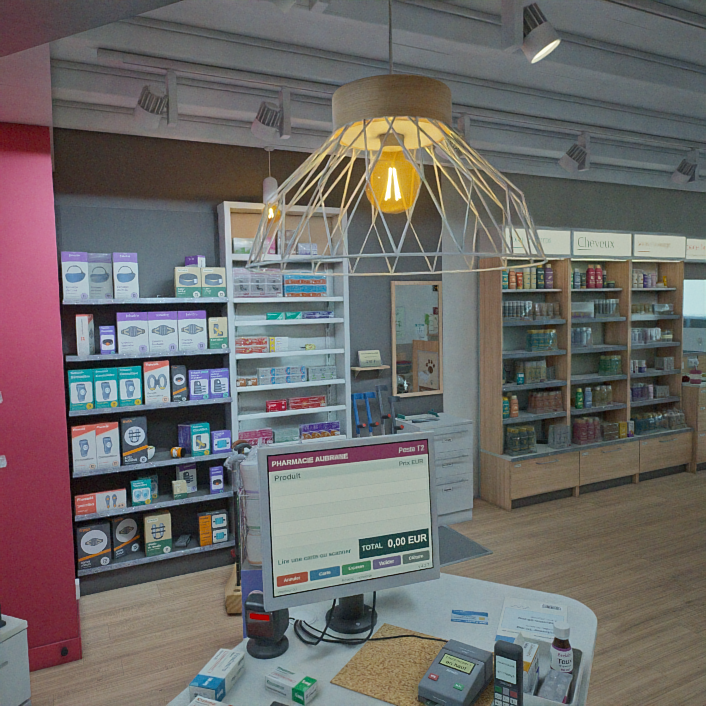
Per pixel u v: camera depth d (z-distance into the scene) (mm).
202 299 4179
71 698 2724
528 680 1094
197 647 3113
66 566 2982
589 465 5384
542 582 3753
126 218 3934
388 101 909
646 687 2719
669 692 2681
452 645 1198
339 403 4632
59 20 1410
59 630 2985
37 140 2819
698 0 2100
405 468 1288
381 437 1271
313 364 4590
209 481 4279
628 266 5650
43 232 2852
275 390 4467
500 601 1490
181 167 4095
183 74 2955
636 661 2915
